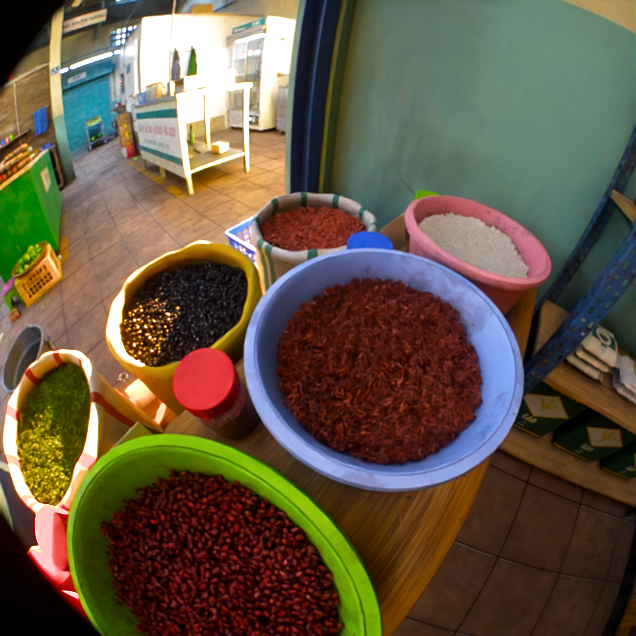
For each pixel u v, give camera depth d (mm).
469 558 548
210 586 83
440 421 228
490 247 454
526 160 526
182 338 331
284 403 208
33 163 522
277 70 2869
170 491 125
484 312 299
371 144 711
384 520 221
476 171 610
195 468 147
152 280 393
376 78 575
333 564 119
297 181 837
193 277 416
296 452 156
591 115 376
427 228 454
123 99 2431
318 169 787
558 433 722
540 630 299
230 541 117
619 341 608
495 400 233
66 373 218
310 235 587
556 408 623
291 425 181
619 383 476
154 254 1218
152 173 2101
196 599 70
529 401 666
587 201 493
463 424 232
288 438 162
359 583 99
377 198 813
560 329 444
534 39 334
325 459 157
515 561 529
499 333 277
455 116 550
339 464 156
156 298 363
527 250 469
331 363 253
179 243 1323
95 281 966
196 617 59
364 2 425
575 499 684
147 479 126
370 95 615
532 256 453
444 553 198
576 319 391
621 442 545
